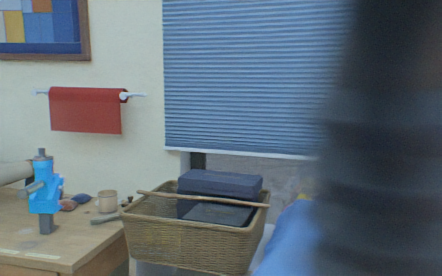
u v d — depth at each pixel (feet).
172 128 5.394
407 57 0.217
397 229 0.231
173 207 5.378
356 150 0.238
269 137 4.982
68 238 4.595
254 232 4.040
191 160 5.930
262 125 4.983
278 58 4.799
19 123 6.332
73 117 5.547
